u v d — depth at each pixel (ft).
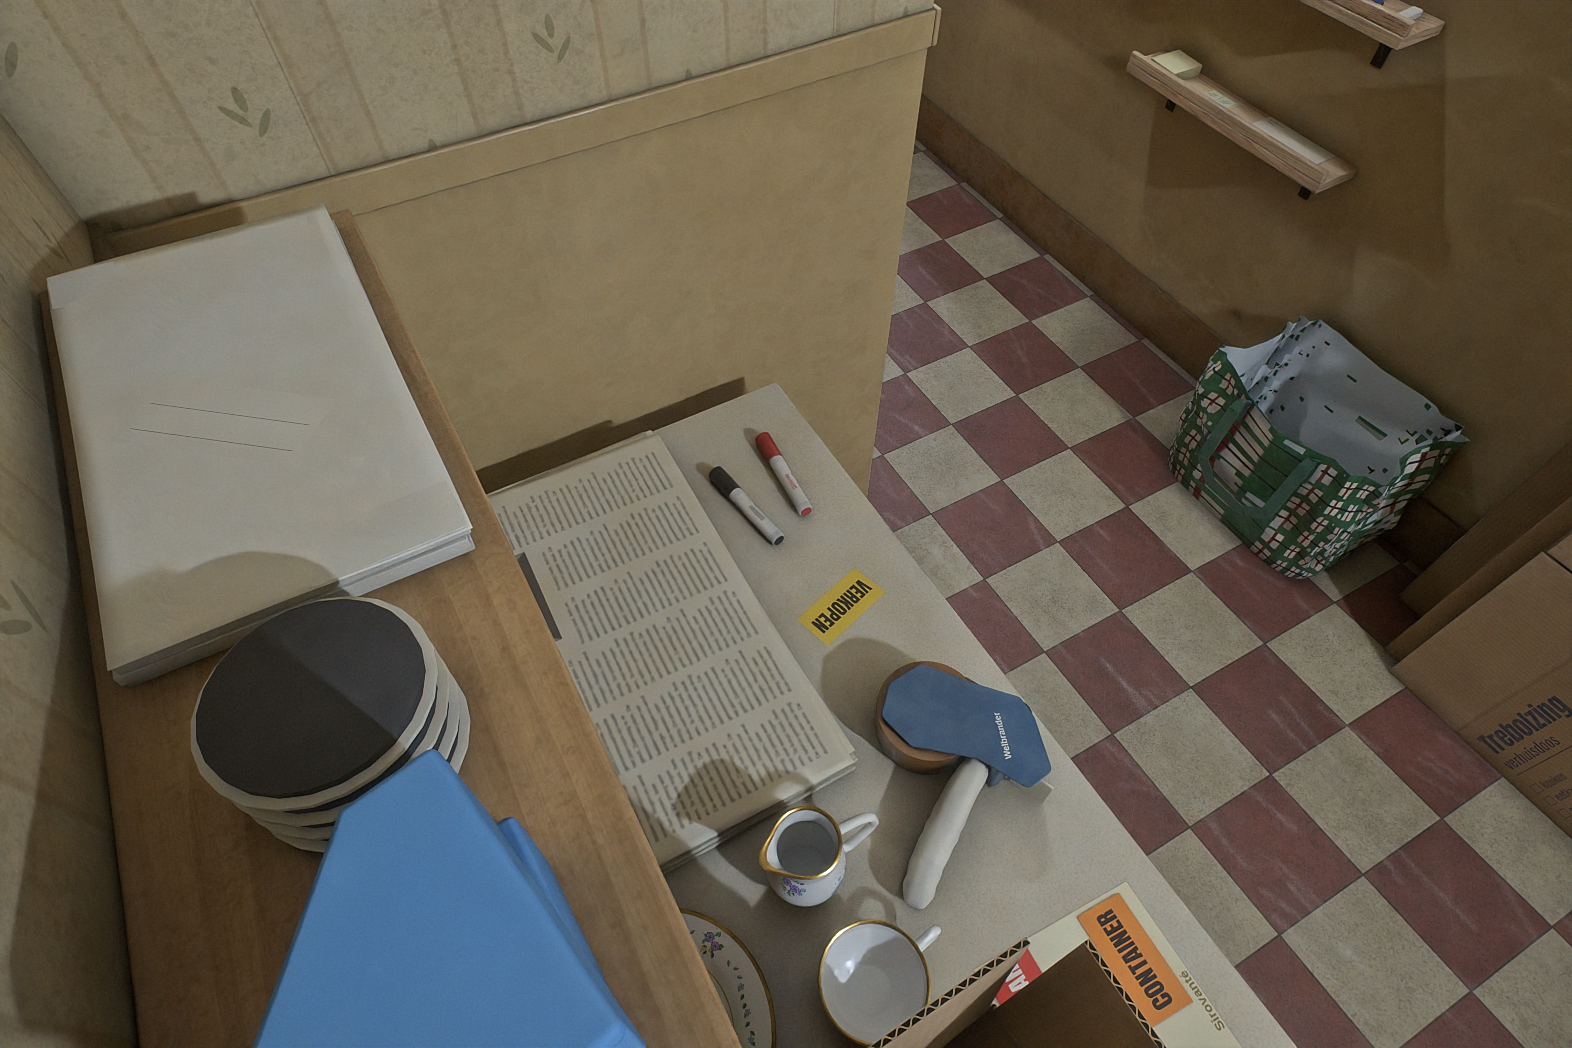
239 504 1.466
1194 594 6.212
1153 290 7.437
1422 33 4.914
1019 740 2.823
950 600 6.175
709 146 3.242
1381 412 6.094
